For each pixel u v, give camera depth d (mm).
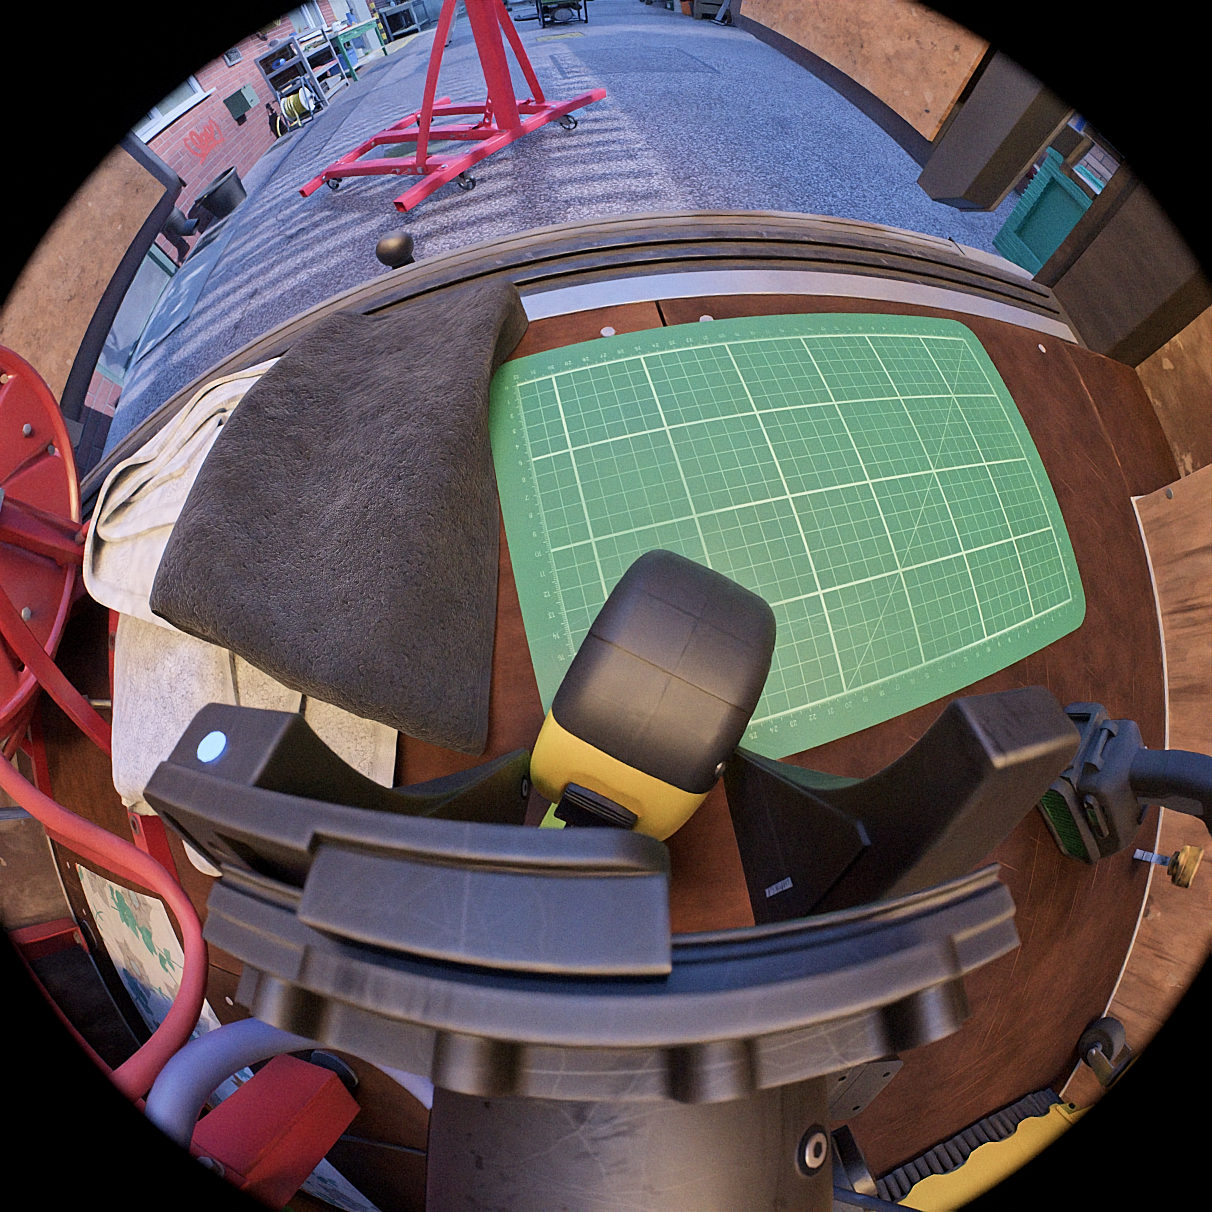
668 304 243
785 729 205
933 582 210
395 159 904
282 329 363
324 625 173
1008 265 343
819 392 228
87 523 163
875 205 929
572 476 226
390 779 195
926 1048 166
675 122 1031
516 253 278
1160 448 214
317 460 194
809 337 233
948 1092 150
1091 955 156
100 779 221
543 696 213
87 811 218
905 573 212
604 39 1376
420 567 186
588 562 220
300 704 199
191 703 161
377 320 233
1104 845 135
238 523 158
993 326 236
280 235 1062
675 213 352
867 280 241
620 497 224
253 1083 113
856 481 219
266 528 170
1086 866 175
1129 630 197
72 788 222
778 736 205
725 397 229
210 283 1069
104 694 232
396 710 176
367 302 281
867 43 173
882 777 57
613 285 245
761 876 105
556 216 940
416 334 218
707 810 204
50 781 225
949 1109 143
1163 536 177
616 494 224
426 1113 175
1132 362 220
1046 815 181
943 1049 163
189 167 796
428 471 190
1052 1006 152
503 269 274
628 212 931
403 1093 179
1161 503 172
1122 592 202
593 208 940
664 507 222
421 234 965
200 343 995
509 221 947
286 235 1055
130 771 143
